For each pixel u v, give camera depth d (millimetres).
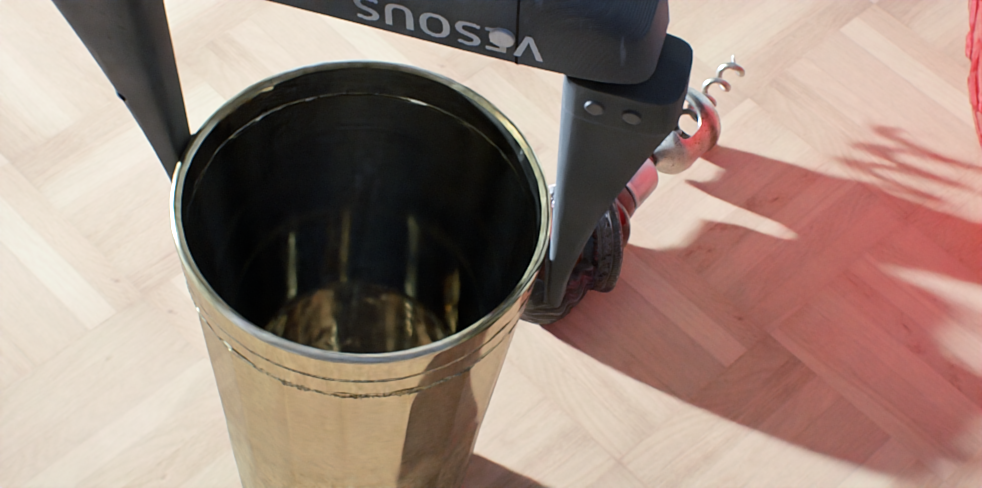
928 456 648
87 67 722
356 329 606
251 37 738
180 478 619
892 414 657
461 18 397
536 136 720
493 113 517
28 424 627
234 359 490
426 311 590
